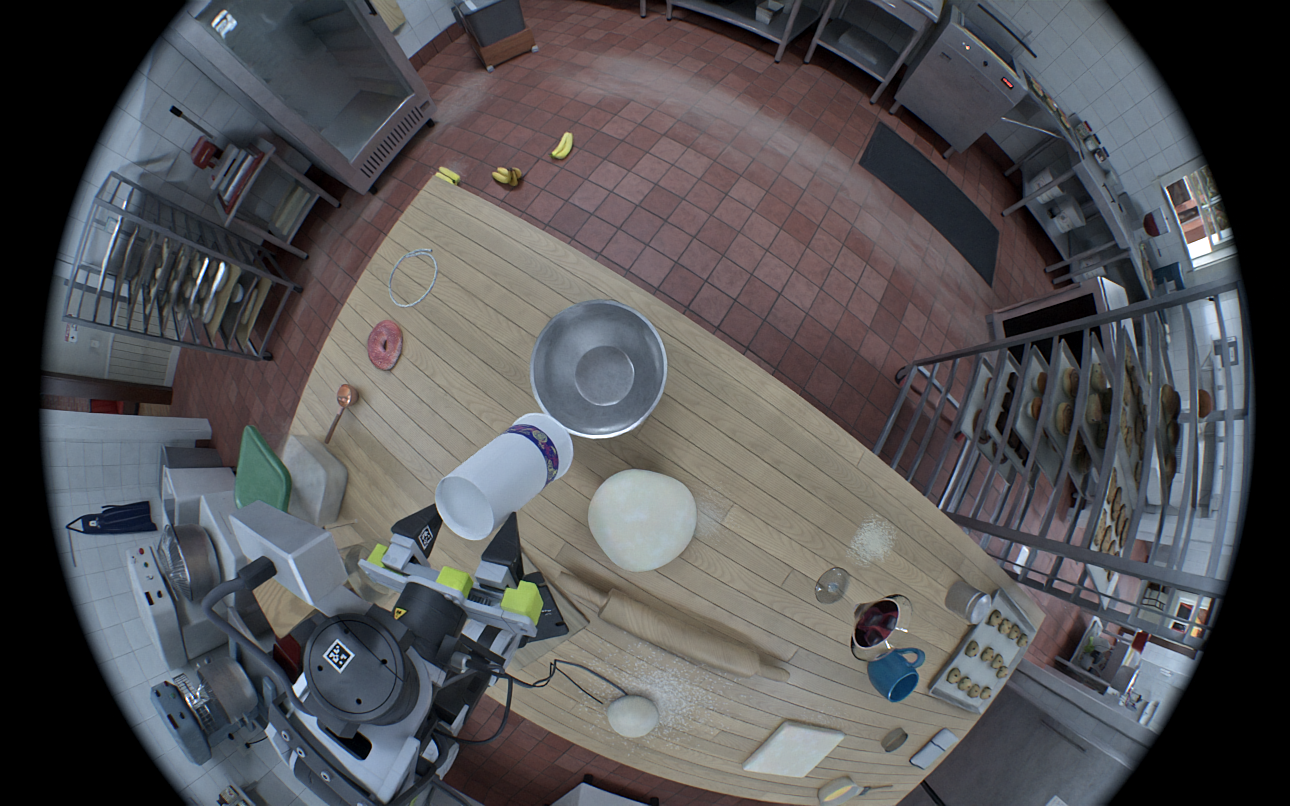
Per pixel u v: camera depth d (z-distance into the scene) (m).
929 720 0.531
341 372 0.577
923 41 1.175
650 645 0.553
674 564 0.561
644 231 1.520
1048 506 0.701
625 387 0.576
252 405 1.467
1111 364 0.656
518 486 0.301
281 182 1.258
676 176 1.537
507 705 0.161
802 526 0.565
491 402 0.575
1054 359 0.589
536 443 0.356
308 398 0.574
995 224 1.557
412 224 0.594
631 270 1.508
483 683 0.328
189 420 1.242
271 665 0.068
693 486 0.569
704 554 0.563
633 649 0.552
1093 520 0.318
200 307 0.875
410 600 0.188
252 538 0.088
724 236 1.520
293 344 1.489
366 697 0.092
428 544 0.255
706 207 1.529
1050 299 0.992
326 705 0.077
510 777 1.348
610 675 0.548
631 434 0.575
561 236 1.518
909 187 1.547
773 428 0.574
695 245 1.516
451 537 0.561
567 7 1.641
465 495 0.272
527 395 0.576
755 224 1.525
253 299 1.198
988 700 0.513
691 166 1.542
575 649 0.551
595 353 0.579
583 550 0.562
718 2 1.426
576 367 0.577
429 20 1.295
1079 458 0.567
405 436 0.571
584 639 0.553
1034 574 1.421
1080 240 1.320
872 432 1.474
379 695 0.096
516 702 0.542
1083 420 0.445
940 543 0.562
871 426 1.476
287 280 1.362
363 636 0.113
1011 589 0.552
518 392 0.576
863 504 0.567
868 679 0.545
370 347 0.553
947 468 1.466
